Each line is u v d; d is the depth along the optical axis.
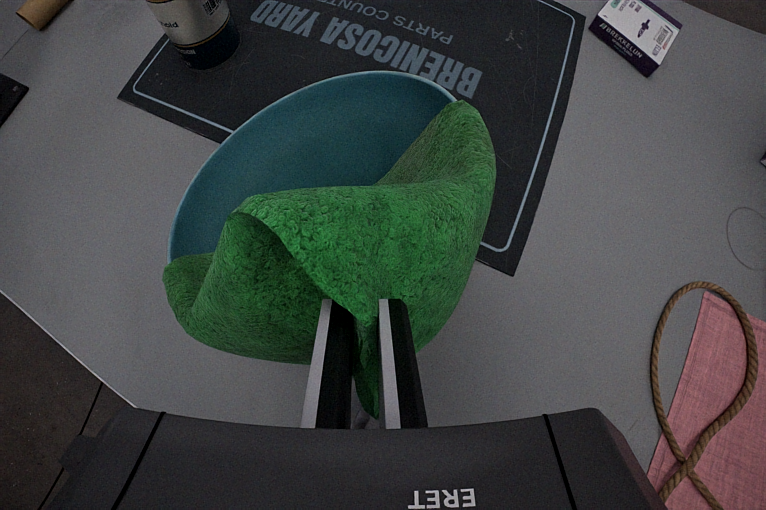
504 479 0.051
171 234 0.219
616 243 0.323
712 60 0.384
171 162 0.343
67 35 0.393
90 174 0.342
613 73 0.372
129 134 0.352
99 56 0.381
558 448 0.055
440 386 0.296
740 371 0.288
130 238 0.325
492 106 0.353
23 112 0.365
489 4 0.388
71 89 0.370
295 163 0.298
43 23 0.390
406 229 0.126
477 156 0.163
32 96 0.370
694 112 0.362
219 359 0.300
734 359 0.291
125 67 0.375
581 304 0.310
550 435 0.057
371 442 0.059
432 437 0.059
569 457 0.053
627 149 0.348
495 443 0.057
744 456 0.270
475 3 0.388
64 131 0.356
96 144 0.350
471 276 0.317
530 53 0.371
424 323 0.149
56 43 0.390
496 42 0.373
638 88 0.368
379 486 0.051
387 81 0.244
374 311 0.112
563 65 0.368
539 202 0.330
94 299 0.311
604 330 0.304
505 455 0.055
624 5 0.368
